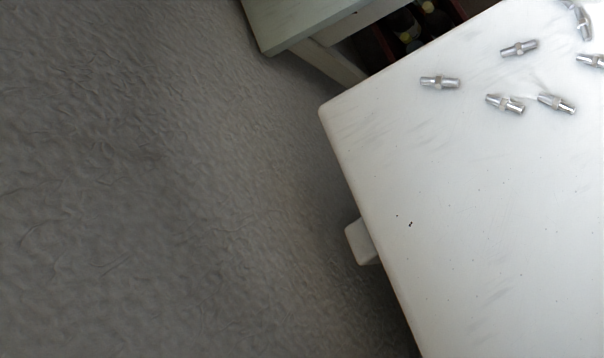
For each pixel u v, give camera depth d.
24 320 0.272
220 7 0.769
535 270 0.525
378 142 0.595
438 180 0.572
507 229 0.545
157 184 0.425
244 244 0.488
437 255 0.535
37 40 0.394
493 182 0.569
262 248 0.512
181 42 0.599
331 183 0.777
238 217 0.504
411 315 0.510
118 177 0.390
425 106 0.615
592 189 0.562
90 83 0.420
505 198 0.560
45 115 0.360
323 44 0.907
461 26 0.669
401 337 0.694
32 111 0.352
